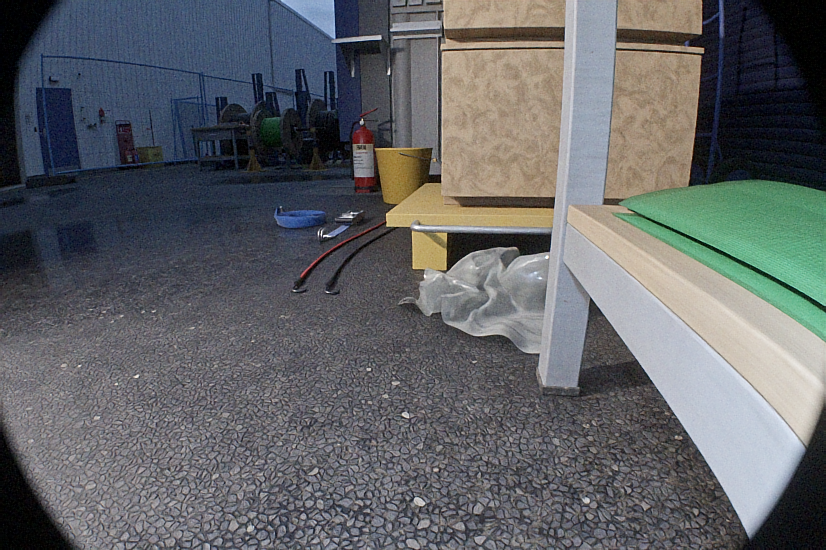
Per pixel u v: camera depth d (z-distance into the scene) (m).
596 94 0.335
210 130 5.963
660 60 0.735
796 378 0.089
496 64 0.795
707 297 0.139
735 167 1.528
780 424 0.093
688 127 0.762
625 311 0.221
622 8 0.722
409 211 0.884
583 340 0.405
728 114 2.477
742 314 0.121
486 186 0.873
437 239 0.856
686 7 0.698
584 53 0.327
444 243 0.856
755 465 0.100
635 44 0.732
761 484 0.095
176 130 10.930
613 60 0.324
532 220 0.810
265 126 4.804
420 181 1.891
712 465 0.124
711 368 0.133
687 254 0.192
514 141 0.835
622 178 0.818
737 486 0.107
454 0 0.769
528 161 0.842
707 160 2.781
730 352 0.122
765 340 0.105
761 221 0.174
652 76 0.747
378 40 2.214
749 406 0.109
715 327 0.132
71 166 8.178
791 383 0.090
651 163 0.798
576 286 0.390
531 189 0.858
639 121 0.778
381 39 2.237
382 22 2.381
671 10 0.706
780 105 1.911
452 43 0.861
